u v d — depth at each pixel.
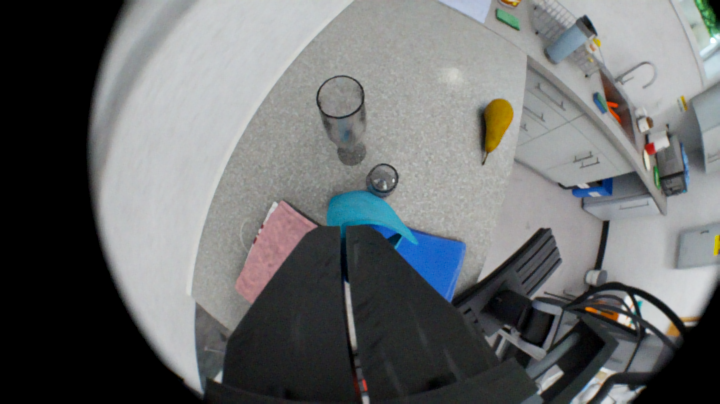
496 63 0.575
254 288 0.250
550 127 0.987
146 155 0.111
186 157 0.206
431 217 0.404
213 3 0.139
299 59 0.425
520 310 0.259
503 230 1.407
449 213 0.415
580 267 1.506
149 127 0.110
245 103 0.334
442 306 0.051
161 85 0.114
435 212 0.409
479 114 0.501
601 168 1.039
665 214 0.901
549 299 0.243
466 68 0.534
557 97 0.790
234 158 0.330
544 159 1.289
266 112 0.374
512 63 0.598
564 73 0.689
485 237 0.419
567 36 0.549
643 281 0.848
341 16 0.489
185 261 0.207
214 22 0.162
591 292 0.143
